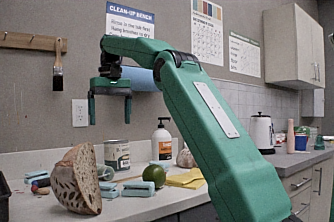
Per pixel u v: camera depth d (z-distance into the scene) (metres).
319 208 1.576
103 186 0.661
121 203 0.625
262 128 1.415
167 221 0.664
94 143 1.088
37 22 0.866
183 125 0.396
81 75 1.021
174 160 1.270
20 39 0.815
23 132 0.872
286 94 2.359
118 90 0.702
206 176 0.364
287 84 2.166
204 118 0.366
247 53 1.870
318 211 1.566
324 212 1.678
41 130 0.921
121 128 1.179
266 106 2.092
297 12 1.833
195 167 1.054
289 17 1.844
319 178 1.516
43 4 0.871
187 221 0.718
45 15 0.884
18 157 0.847
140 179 0.879
